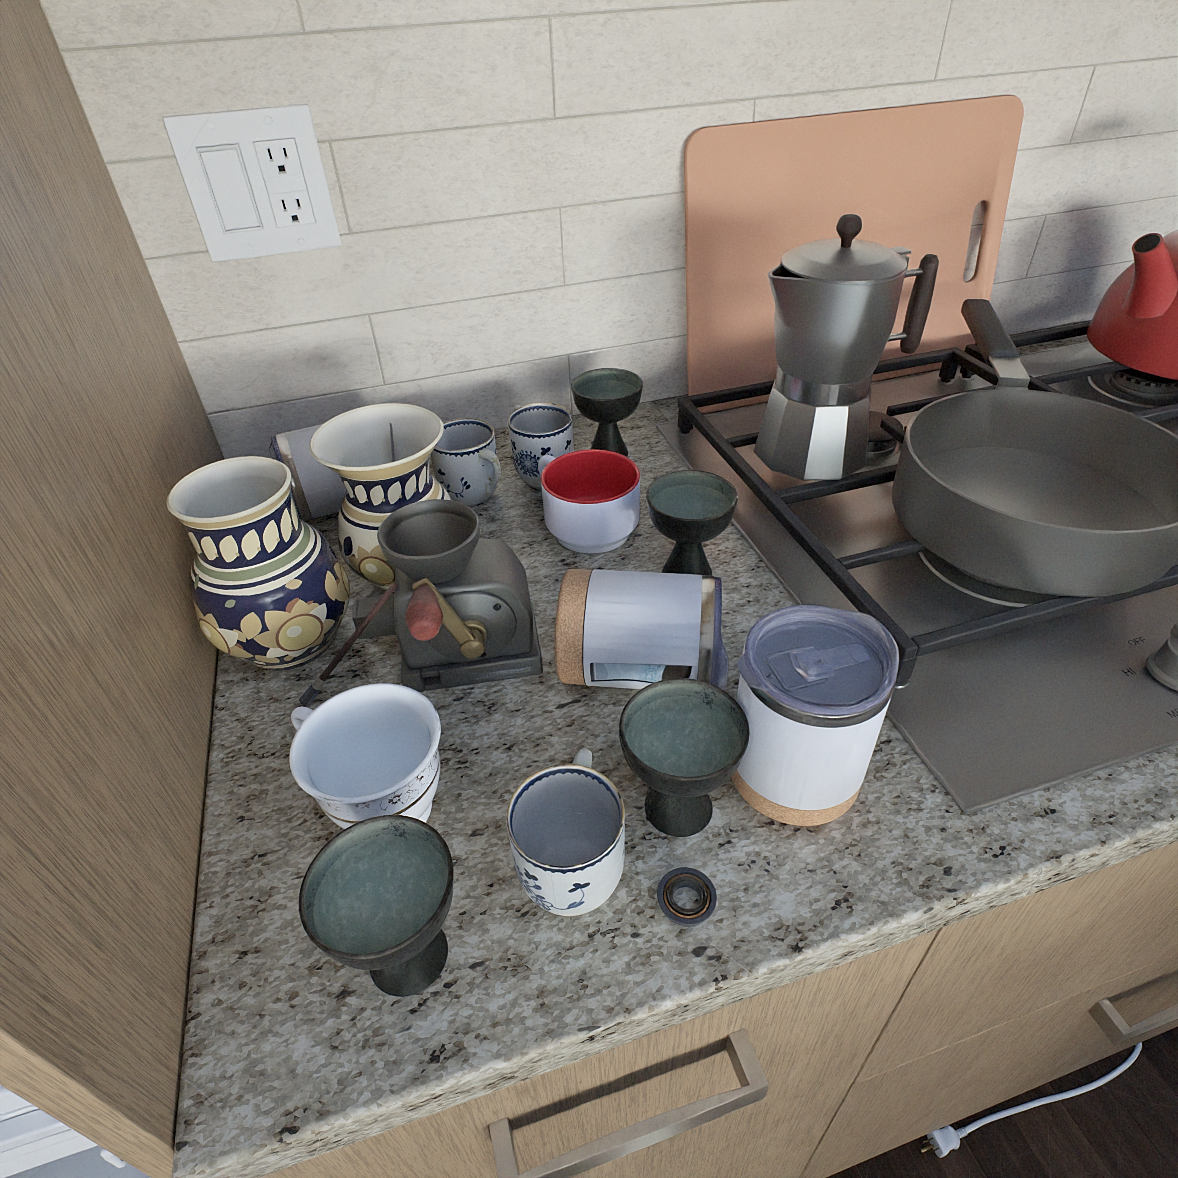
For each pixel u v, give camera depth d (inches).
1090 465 27.04
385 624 22.00
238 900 17.87
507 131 27.53
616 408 29.97
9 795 11.84
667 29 27.08
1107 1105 44.22
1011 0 30.02
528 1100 18.45
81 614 15.68
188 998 16.26
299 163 25.98
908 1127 37.10
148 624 19.22
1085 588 21.82
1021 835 18.37
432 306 30.56
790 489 27.07
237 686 23.14
